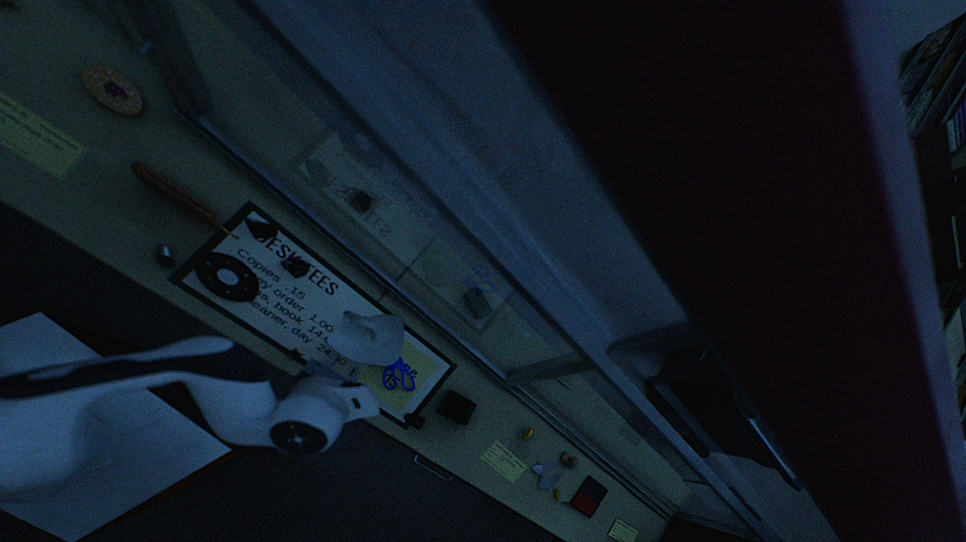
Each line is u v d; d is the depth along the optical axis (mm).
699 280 520
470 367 1273
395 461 1949
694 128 363
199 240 886
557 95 402
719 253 467
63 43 740
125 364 563
